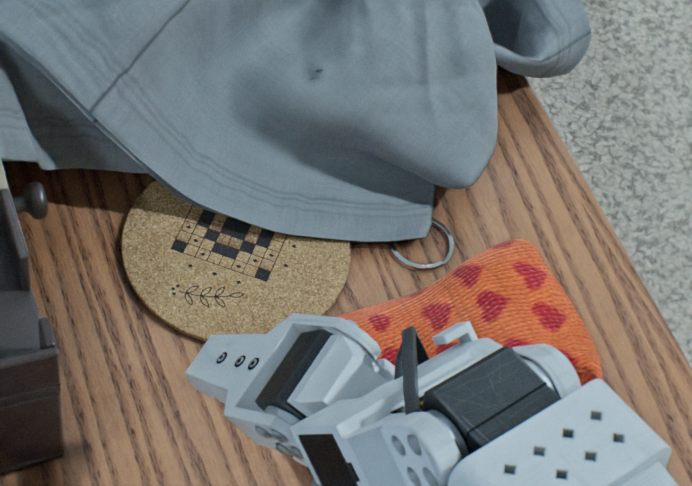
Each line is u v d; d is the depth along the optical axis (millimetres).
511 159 722
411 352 456
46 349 538
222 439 616
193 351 641
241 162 692
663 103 1727
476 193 708
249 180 688
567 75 1742
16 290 578
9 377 538
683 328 1533
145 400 624
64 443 608
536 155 725
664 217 1623
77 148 671
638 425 401
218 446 614
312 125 684
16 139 632
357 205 692
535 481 388
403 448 421
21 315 571
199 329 644
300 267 668
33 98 657
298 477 608
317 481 463
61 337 640
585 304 673
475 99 686
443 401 413
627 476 392
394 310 637
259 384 510
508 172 717
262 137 697
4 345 562
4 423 562
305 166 700
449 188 708
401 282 673
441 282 638
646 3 1829
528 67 726
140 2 641
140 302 655
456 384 417
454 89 685
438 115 683
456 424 410
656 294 1558
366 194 698
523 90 751
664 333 666
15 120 635
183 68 674
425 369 455
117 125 651
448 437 407
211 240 673
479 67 688
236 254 670
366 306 663
